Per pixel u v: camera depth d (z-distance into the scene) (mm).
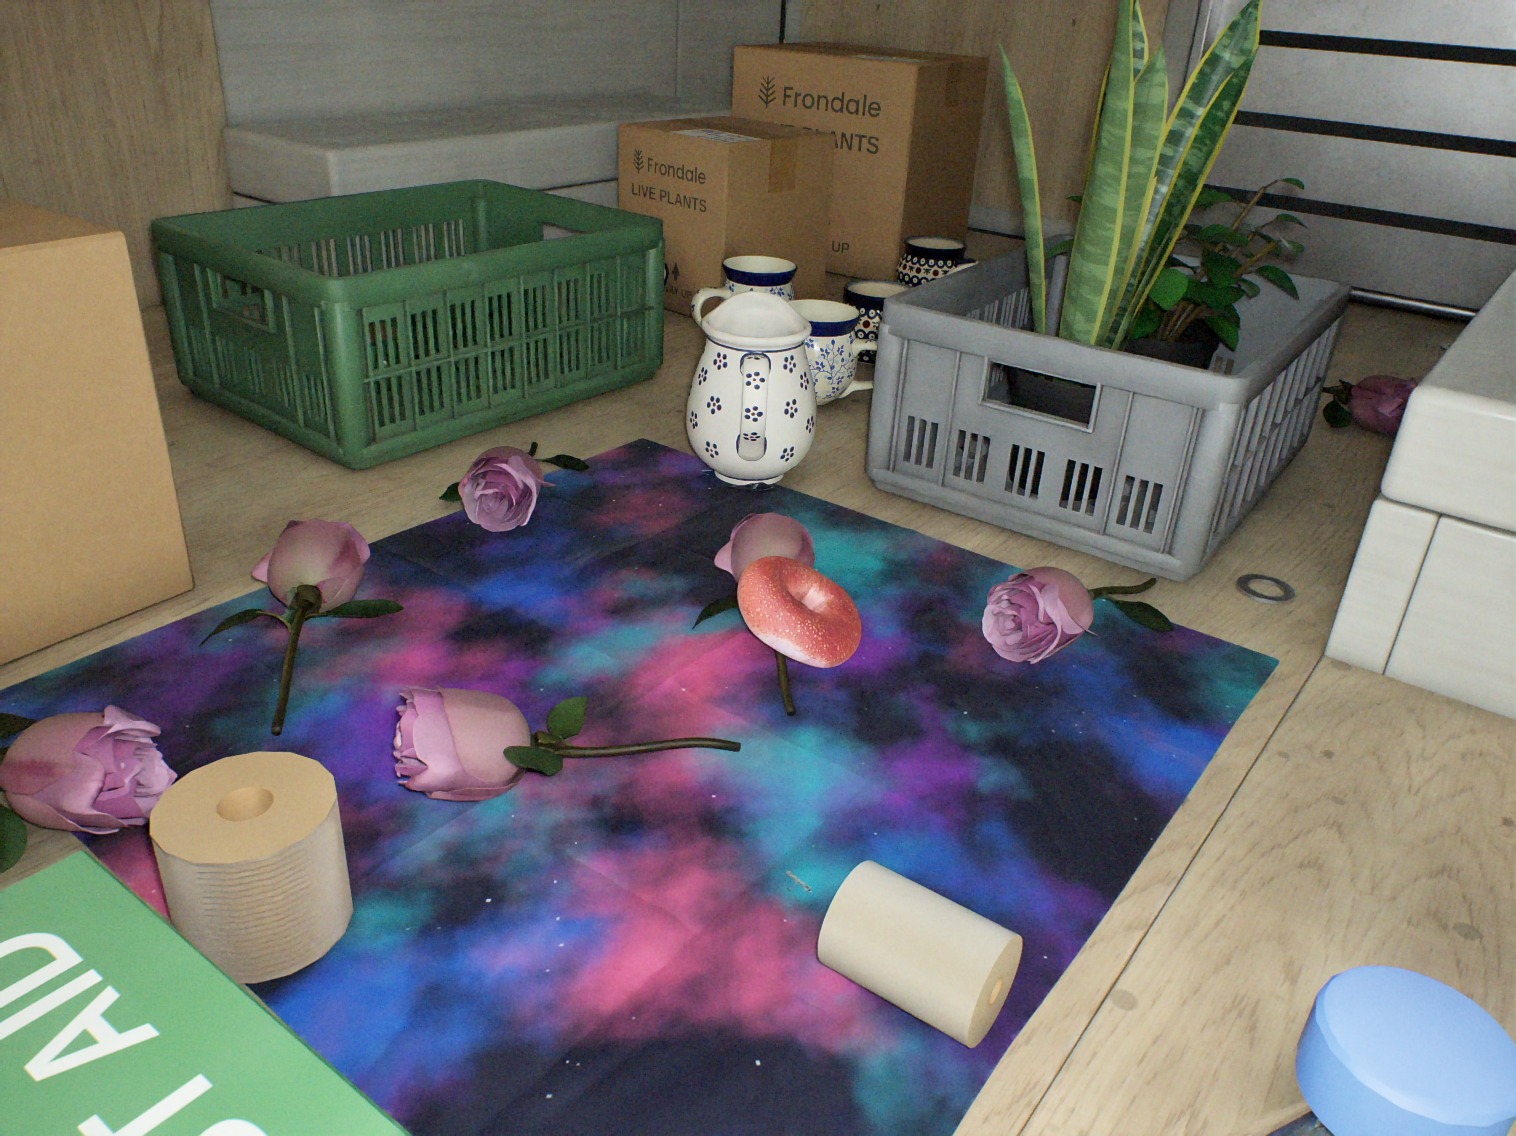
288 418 1063
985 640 815
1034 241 937
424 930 555
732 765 679
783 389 980
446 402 1073
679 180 1443
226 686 724
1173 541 900
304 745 675
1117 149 820
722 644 786
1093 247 888
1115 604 877
